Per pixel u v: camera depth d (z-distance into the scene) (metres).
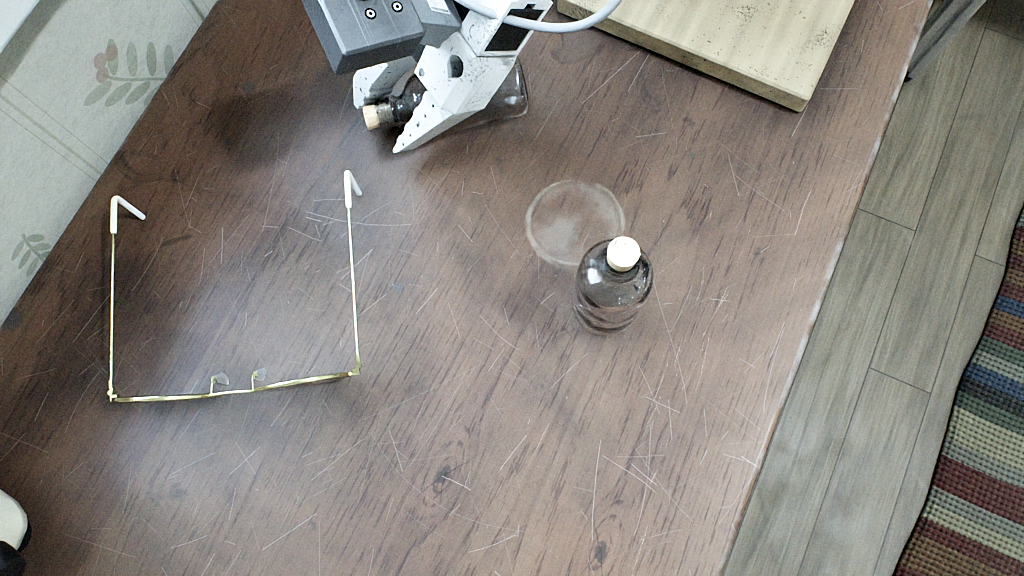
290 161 0.486
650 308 0.452
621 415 0.434
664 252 0.461
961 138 1.409
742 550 1.218
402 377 0.444
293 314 0.457
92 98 0.476
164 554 0.420
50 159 0.465
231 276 0.465
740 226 0.465
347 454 0.433
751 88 0.484
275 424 0.439
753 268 0.457
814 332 1.315
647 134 0.484
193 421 0.441
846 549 1.214
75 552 0.422
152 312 0.460
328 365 0.448
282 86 0.502
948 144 1.407
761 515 1.232
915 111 1.428
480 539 0.418
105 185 0.485
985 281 1.331
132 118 0.517
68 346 0.456
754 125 0.484
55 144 0.463
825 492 1.239
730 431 0.430
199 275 0.466
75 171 0.488
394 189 0.478
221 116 0.497
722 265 0.458
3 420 0.444
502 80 0.415
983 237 1.354
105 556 0.421
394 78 0.463
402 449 0.433
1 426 0.443
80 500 0.430
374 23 0.338
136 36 0.489
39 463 0.437
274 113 0.496
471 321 0.453
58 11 0.426
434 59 0.404
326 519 0.423
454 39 0.391
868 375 1.291
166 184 0.484
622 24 0.488
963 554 1.198
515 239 0.467
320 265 0.466
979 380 1.273
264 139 0.491
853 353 1.302
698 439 0.429
